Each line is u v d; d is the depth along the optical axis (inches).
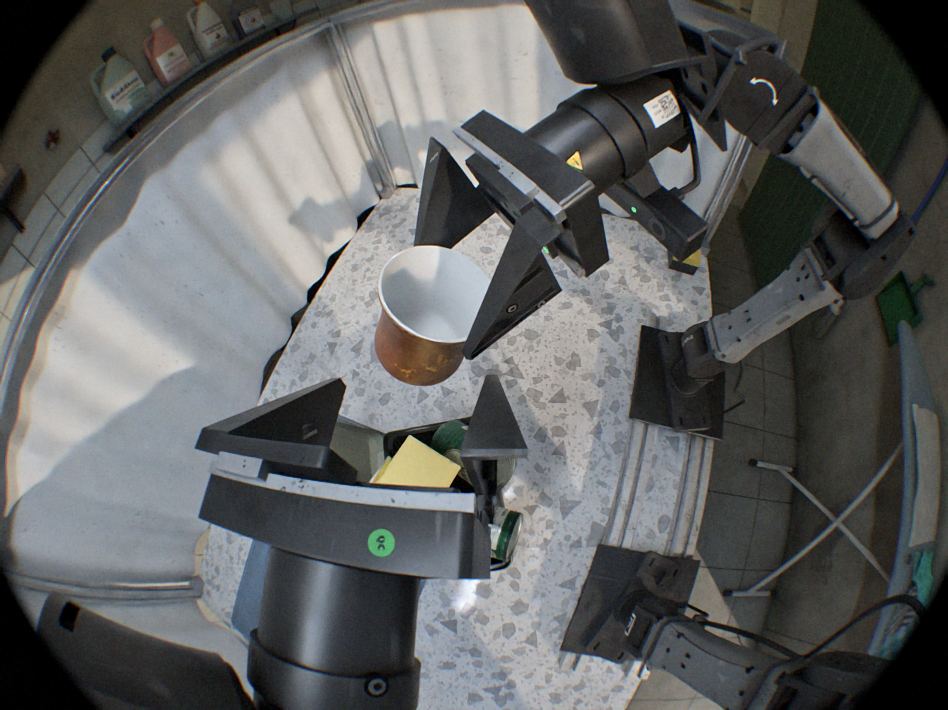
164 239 14.43
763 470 41.65
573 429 21.60
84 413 10.04
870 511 17.74
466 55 20.20
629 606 13.21
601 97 5.12
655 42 3.59
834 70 16.15
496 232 30.68
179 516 17.54
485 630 16.16
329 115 24.50
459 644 15.81
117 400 12.74
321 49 19.19
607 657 12.62
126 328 12.89
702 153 20.47
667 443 20.09
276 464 3.52
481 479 4.45
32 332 5.90
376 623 2.76
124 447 13.12
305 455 3.44
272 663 1.99
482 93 23.67
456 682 14.37
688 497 16.85
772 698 2.33
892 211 3.68
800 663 2.78
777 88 3.41
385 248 31.70
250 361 25.35
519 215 5.37
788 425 43.82
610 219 29.97
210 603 17.13
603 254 6.71
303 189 25.55
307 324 28.73
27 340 5.61
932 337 11.59
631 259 27.42
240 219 20.00
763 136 4.64
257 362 26.30
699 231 7.23
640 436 19.19
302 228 27.07
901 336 15.13
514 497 20.10
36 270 5.15
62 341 8.18
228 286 20.57
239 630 16.04
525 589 17.22
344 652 2.35
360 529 3.02
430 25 18.06
